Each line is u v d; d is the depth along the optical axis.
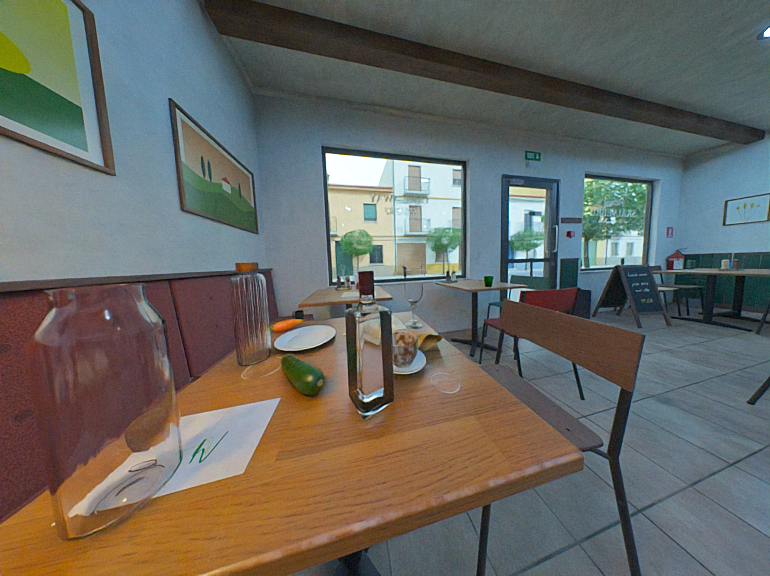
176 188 0.921
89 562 0.154
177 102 0.949
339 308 2.058
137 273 0.736
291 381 0.364
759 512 0.643
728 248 2.897
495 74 1.576
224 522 0.175
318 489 0.199
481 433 0.256
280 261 1.891
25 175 0.490
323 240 1.972
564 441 0.241
